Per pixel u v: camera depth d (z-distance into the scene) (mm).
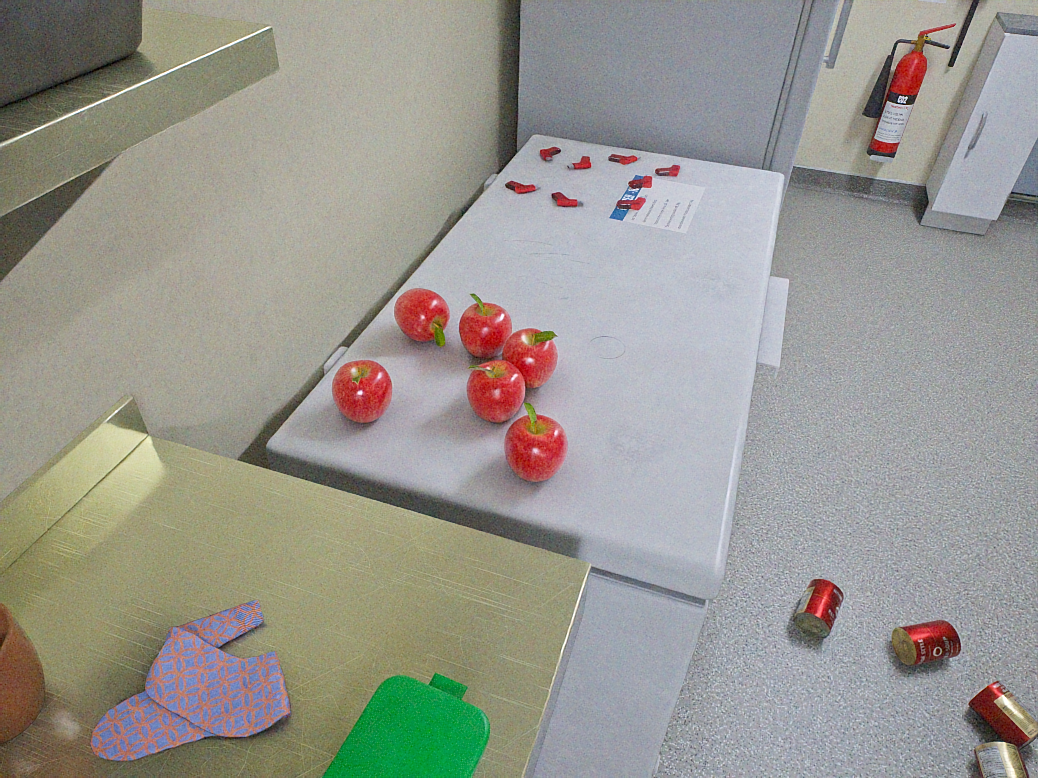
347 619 691
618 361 1066
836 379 2421
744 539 1907
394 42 1230
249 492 806
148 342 849
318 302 1188
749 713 1557
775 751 1499
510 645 676
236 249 961
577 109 1715
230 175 917
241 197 947
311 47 1016
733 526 1939
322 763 592
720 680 1611
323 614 694
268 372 1097
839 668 1641
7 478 712
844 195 3474
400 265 1454
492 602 710
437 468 895
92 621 682
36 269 690
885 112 3115
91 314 763
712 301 1194
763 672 1628
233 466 834
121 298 796
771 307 1218
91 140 376
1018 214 3299
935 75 3081
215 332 959
